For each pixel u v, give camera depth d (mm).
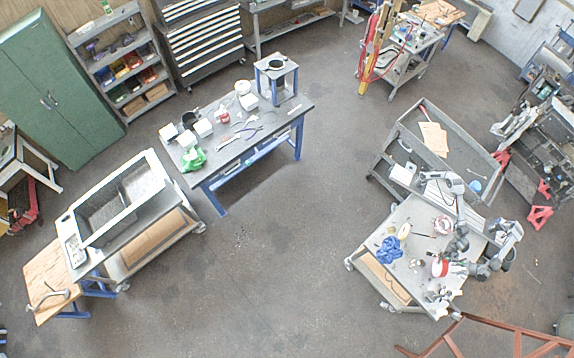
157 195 1682
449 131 1875
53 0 1549
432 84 3455
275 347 1872
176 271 2168
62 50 1672
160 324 1920
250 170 2694
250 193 2566
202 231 2350
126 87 2801
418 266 1395
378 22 2158
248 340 1897
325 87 3319
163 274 2148
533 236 2264
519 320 1821
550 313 1798
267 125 1902
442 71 3644
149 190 1576
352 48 3808
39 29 1387
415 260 1414
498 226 1341
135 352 1769
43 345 1652
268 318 1994
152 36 2377
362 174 2678
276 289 2119
